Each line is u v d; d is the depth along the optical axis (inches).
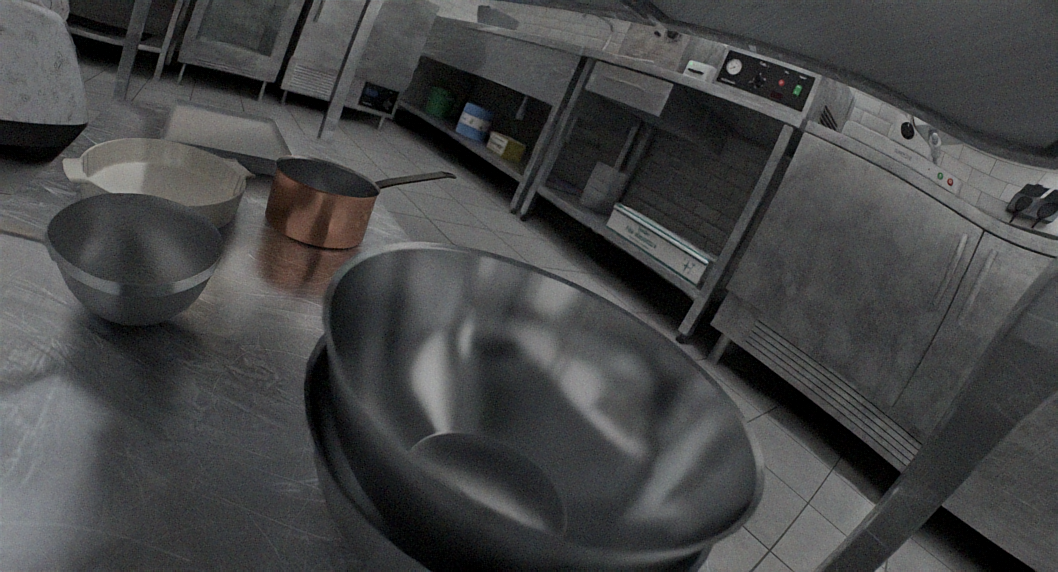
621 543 11.70
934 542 35.97
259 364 16.86
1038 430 29.70
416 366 15.17
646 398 15.79
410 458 6.82
